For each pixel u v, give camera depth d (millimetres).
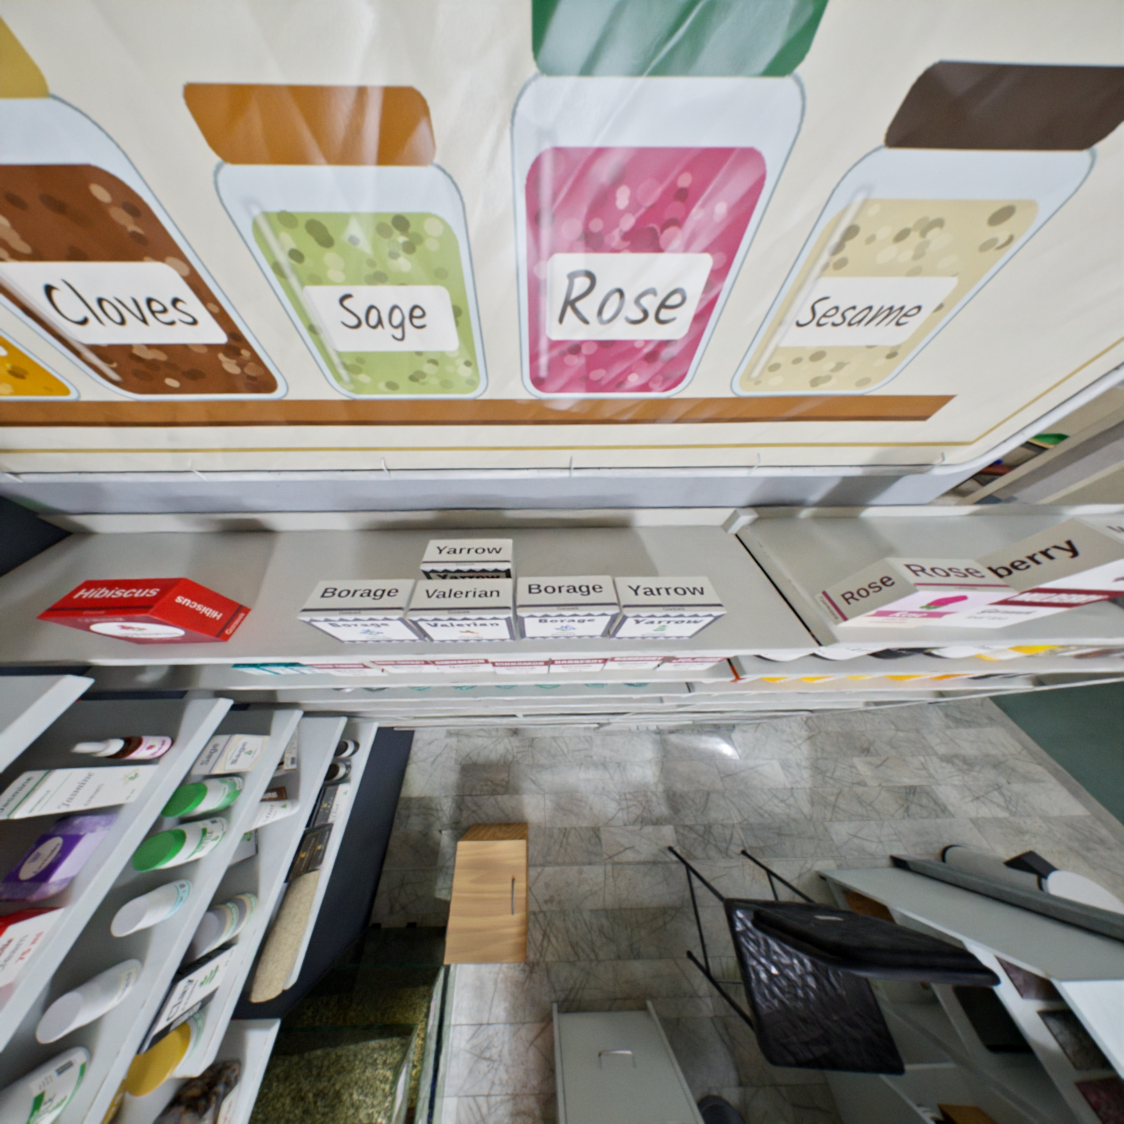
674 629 356
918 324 287
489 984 1325
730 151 196
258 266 239
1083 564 263
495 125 187
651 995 1305
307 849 717
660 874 1562
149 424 357
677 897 1506
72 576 464
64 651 375
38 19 157
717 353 300
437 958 1288
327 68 170
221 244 228
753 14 159
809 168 203
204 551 504
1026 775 1862
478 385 323
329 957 1170
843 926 878
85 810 407
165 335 280
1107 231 235
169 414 346
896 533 501
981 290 266
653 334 284
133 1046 393
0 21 157
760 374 320
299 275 244
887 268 252
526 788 1817
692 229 225
